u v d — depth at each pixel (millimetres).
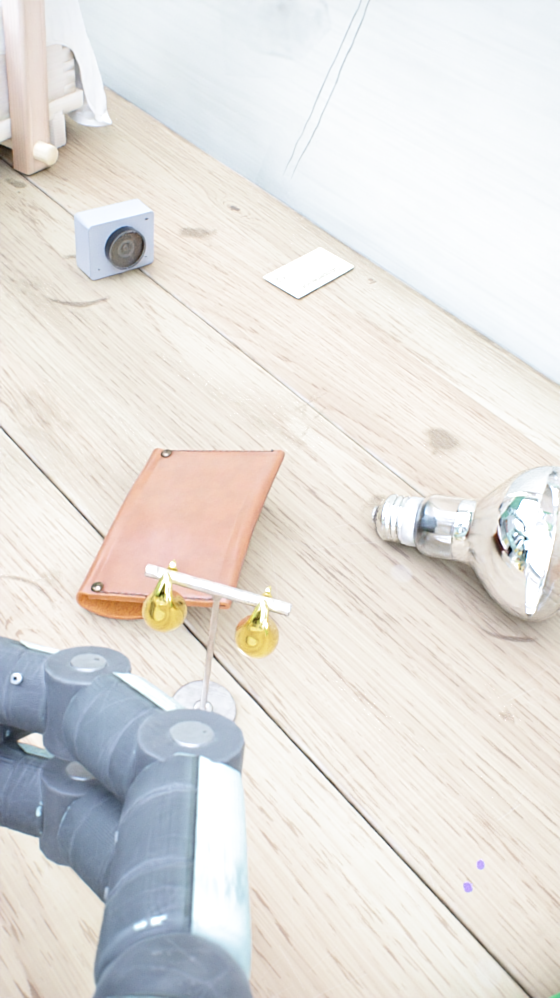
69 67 686
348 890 325
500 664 408
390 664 399
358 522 461
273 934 310
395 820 347
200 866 136
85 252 573
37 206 645
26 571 408
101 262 580
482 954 315
